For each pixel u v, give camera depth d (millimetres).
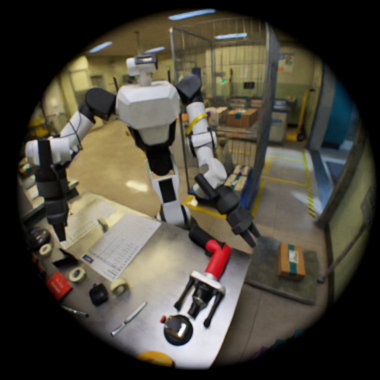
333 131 2929
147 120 675
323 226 1481
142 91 616
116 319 404
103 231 690
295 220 1626
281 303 1008
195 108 718
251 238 481
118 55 6427
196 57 7122
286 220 1638
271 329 880
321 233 1452
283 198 1932
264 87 962
